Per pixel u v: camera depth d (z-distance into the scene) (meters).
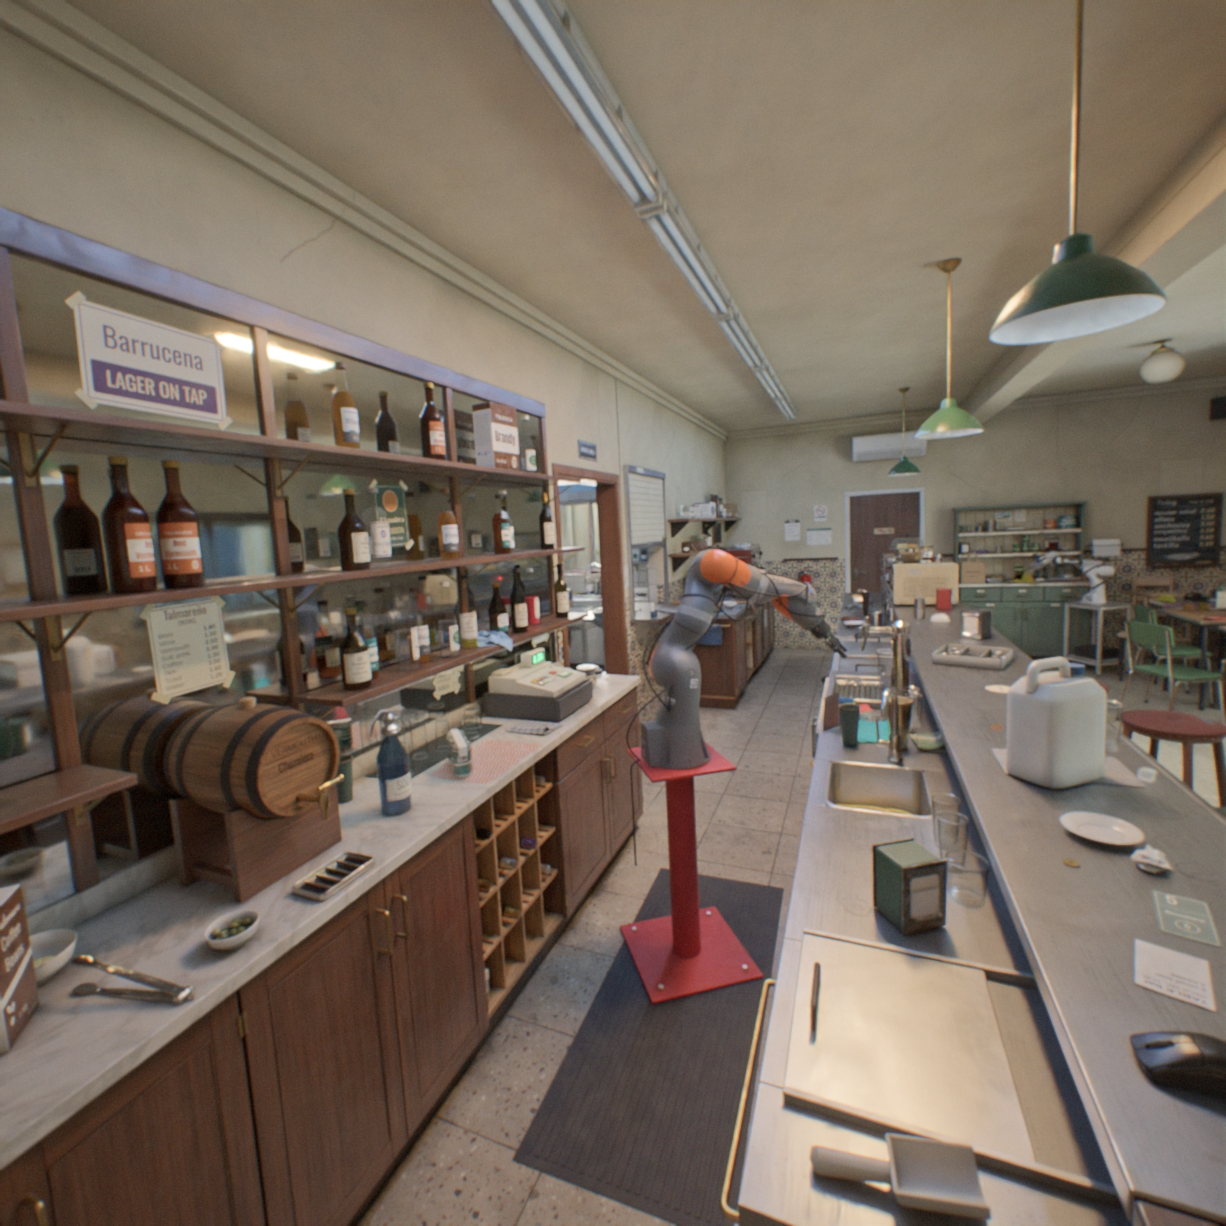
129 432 1.323
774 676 6.675
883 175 2.158
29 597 1.285
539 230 2.417
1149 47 1.617
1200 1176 0.570
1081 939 0.890
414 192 2.107
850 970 1.076
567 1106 1.797
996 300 3.509
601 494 4.476
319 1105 1.369
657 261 2.756
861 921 1.222
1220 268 3.203
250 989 1.215
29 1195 0.884
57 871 1.325
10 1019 1.020
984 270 3.061
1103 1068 0.685
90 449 1.390
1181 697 5.229
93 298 1.398
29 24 1.279
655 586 5.569
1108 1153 0.610
